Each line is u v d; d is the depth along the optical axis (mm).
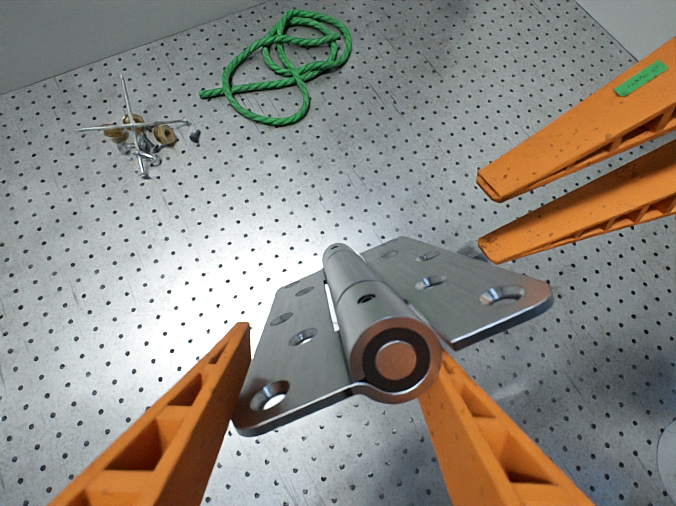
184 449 55
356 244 470
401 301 87
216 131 518
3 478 367
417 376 76
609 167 529
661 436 408
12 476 368
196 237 463
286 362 99
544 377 425
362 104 554
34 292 430
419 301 102
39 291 431
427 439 397
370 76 565
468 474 60
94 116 516
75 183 480
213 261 453
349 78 562
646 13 562
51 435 381
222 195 485
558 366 430
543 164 108
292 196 489
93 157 494
